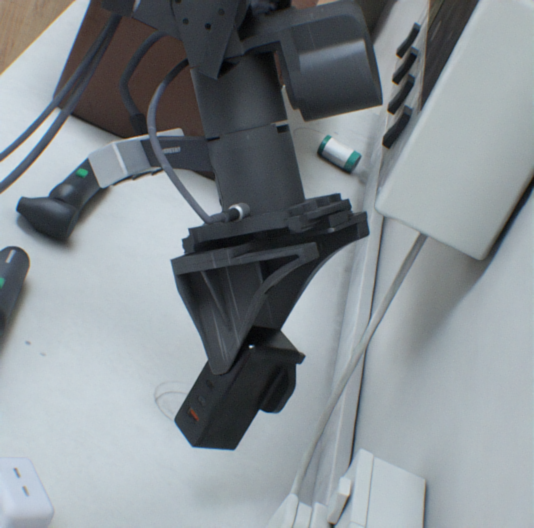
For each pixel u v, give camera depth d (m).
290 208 0.893
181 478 1.022
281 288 0.974
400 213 0.901
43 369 1.065
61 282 1.182
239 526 1.003
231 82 0.897
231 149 0.905
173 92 1.439
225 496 1.026
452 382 0.866
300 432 1.141
